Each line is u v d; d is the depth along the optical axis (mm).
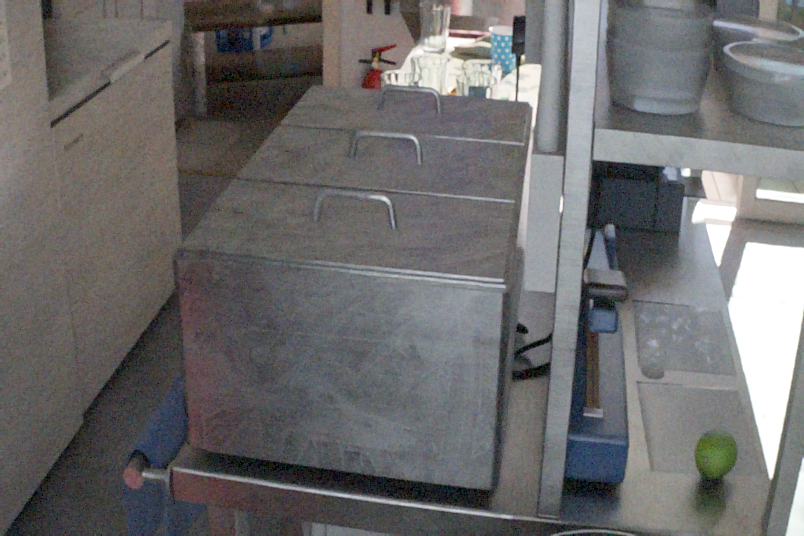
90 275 2813
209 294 1011
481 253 1005
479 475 1025
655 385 1232
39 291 2471
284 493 1062
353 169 1204
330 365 1013
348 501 1049
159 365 3148
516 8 4016
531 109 1448
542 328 1358
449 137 1312
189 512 1234
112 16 3912
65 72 2717
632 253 1568
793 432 924
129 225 3067
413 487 1058
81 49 2941
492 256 999
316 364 1015
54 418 2591
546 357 1292
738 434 1136
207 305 1016
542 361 1283
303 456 1058
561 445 977
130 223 3074
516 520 1018
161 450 1135
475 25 3757
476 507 1029
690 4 1313
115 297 2997
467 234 1044
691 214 1711
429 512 1034
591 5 825
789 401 926
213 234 1037
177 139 5023
